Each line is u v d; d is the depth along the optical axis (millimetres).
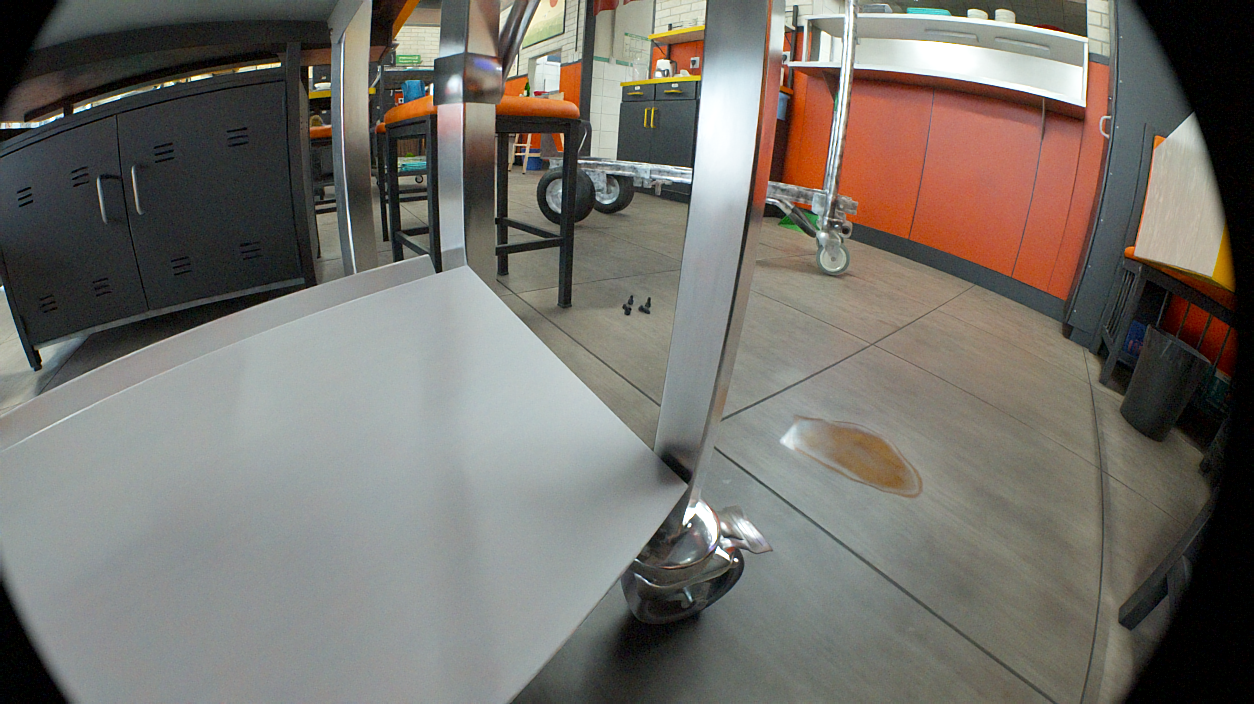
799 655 285
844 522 423
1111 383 758
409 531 145
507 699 117
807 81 2150
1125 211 770
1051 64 2290
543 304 964
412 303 221
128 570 77
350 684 98
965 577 327
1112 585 243
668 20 2888
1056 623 237
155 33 156
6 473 56
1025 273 1409
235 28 208
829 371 752
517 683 122
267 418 143
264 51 879
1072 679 173
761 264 1435
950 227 1702
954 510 420
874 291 1282
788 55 2180
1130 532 300
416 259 276
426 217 1904
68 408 103
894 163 1872
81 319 548
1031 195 1297
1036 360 870
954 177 1613
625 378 697
